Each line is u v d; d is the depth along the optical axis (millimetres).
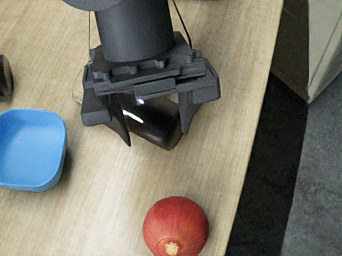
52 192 530
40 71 612
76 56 622
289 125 1415
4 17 662
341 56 1248
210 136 563
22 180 530
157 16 317
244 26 646
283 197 1304
